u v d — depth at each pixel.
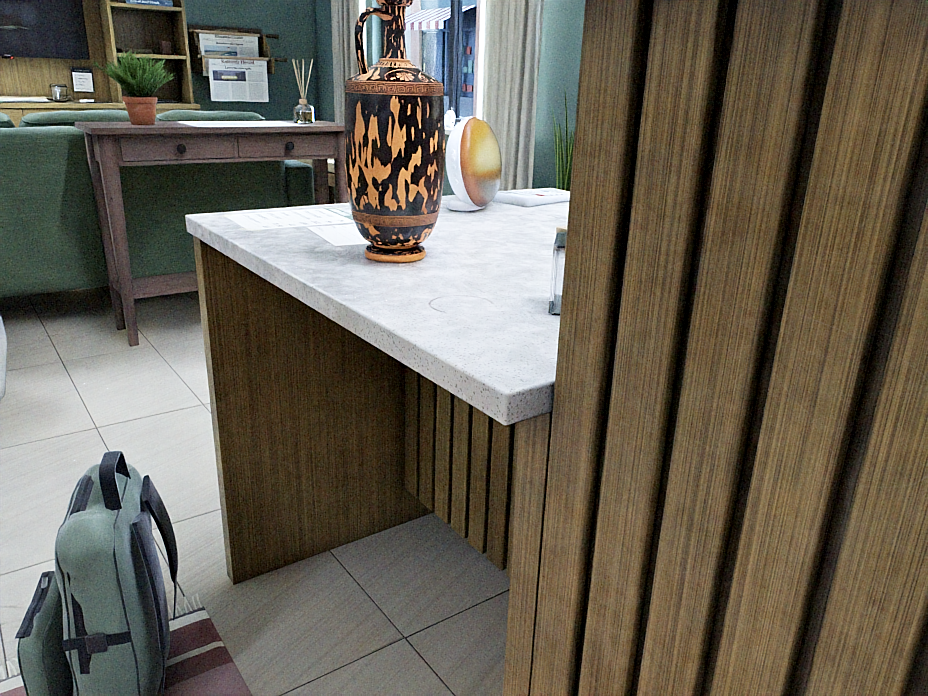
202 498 1.813
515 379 0.620
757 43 0.411
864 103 0.370
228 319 1.332
